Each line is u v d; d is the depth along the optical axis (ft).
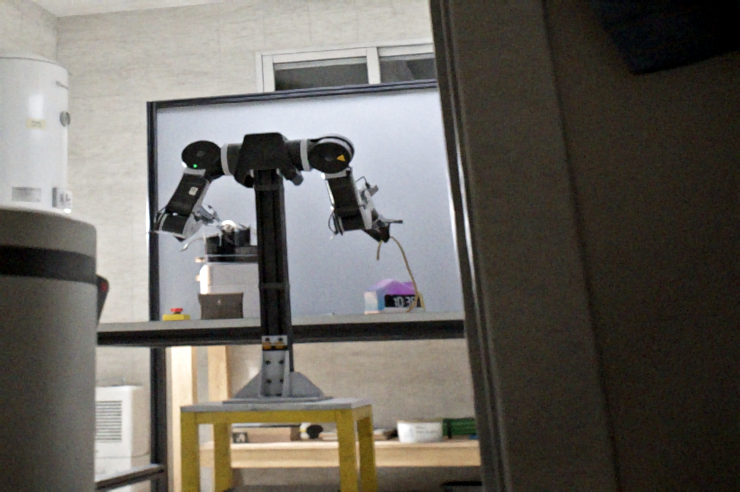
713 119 2.895
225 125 14.053
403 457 13.714
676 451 2.638
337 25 17.896
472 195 2.916
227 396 15.856
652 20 2.806
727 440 2.624
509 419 2.697
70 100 18.410
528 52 3.017
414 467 15.300
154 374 12.959
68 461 2.414
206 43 18.266
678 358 2.709
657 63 2.799
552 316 2.761
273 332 9.389
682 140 2.892
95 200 17.684
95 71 18.507
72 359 2.503
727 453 2.614
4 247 2.409
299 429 15.063
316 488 8.936
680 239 2.806
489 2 3.091
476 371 2.895
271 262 9.607
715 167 2.851
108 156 17.909
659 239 2.817
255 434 14.644
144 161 17.749
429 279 12.818
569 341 2.732
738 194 2.816
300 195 13.512
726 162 2.850
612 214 2.862
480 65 3.032
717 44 2.787
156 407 12.845
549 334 2.748
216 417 8.785
